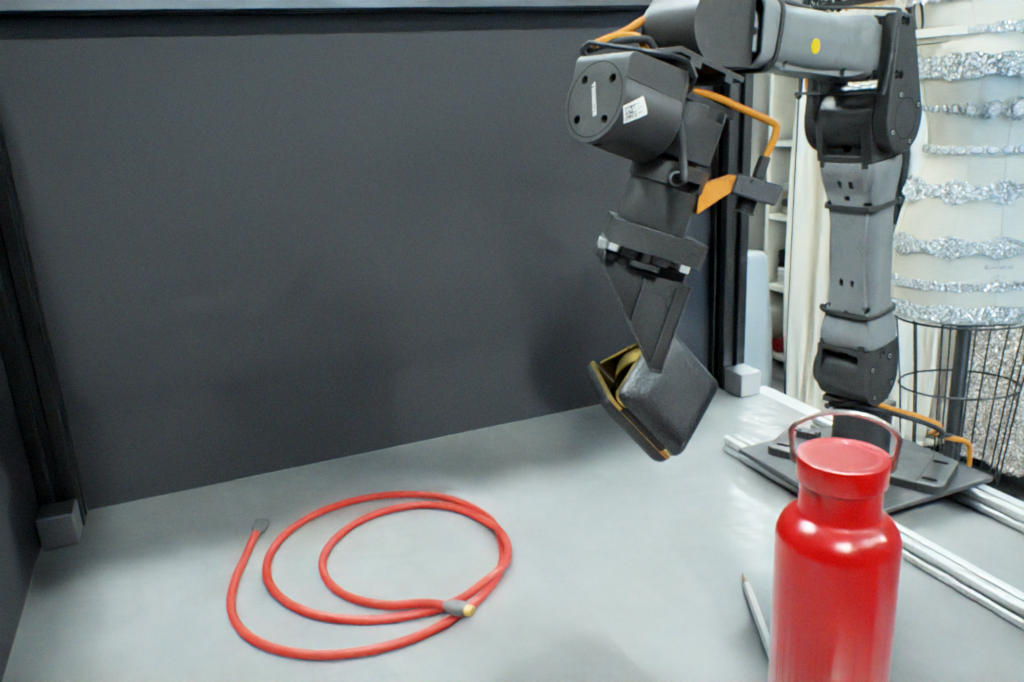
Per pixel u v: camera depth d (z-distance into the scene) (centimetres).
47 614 75.0
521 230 107.0
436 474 99.1
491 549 81.9
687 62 57.1
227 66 88.7
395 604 72.4
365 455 105.6
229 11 85.0
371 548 83.3
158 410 94.8
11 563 74.6
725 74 60.3
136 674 66.3
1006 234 160.3
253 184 92.7
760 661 64.0
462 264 105.0
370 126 96.2
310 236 96.6
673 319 63.0
